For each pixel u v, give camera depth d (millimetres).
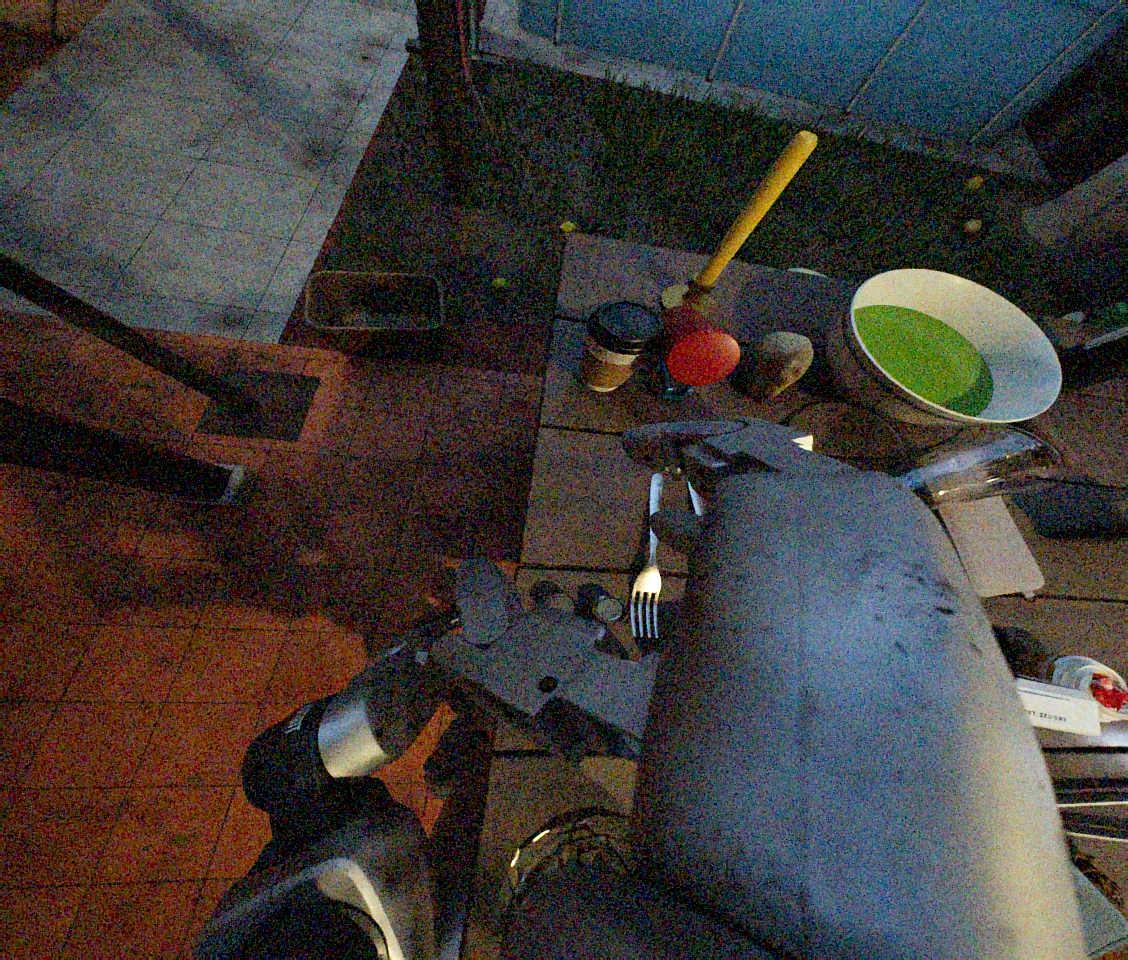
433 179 1485
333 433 1097
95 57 1437
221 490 943
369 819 281
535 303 1368
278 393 1109
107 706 821
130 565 913
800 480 69
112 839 755
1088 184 1890
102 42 1469
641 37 1940
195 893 748
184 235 1239
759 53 1974
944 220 1964
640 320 309
